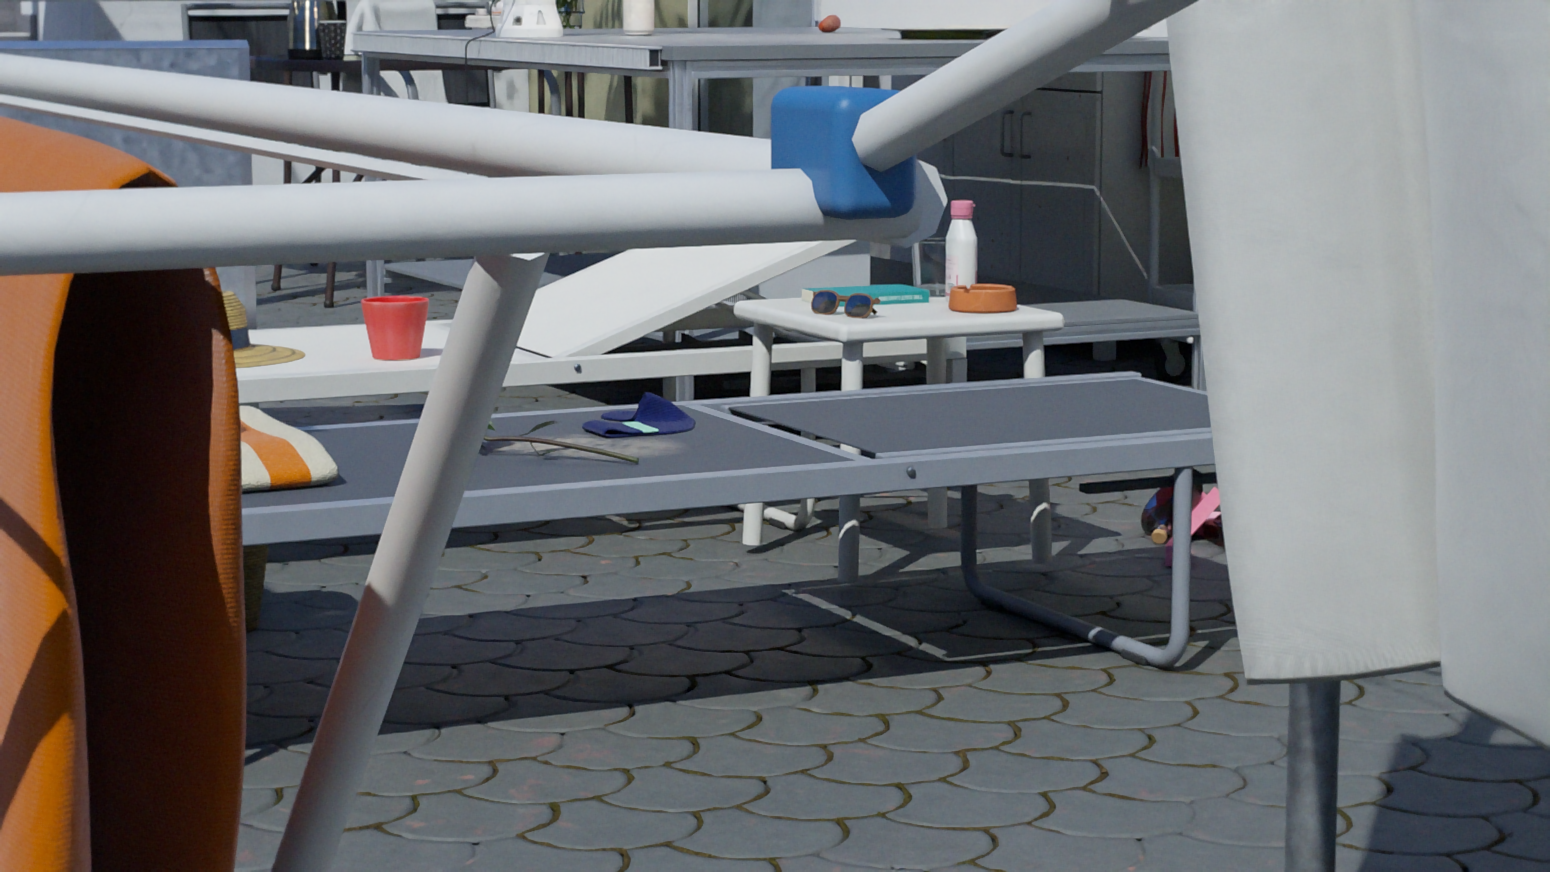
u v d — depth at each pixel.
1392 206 2.207
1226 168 2.183
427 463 0.697
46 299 0.584
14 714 0.581
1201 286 2.206
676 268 5.228
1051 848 3.268
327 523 3.505
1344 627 2.250
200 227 0.510
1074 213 7.416
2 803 0.583
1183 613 4.057
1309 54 2.163
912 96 0.531
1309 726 2.790
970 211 4.831
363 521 3.524
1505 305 1.980
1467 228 2.028
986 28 6.460
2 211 0.496
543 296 5.348
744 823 3.366
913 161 0.558
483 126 0.766
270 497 3.563
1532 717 2.046
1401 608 2.256
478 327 0.661
